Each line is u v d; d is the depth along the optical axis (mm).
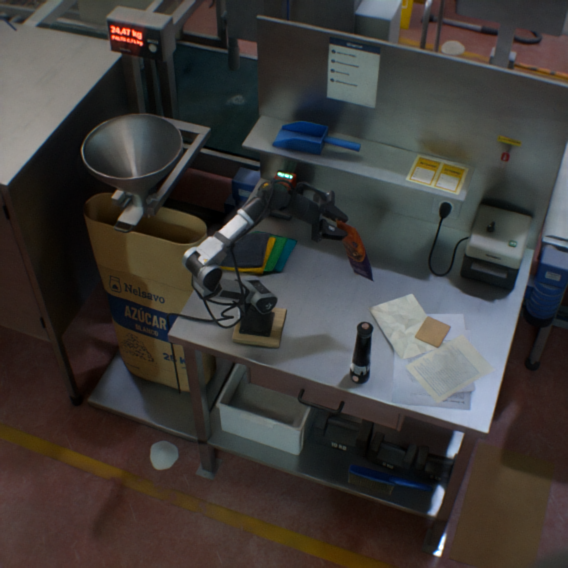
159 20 2518
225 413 2847
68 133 2666
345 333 2432
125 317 2967
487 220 2521
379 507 2993
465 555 2862
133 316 2945
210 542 2903
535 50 4906
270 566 2846
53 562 2842
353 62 2390
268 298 2295
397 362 2362
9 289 2826
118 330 3064
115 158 2569
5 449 3138
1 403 3275
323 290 2538
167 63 2871
